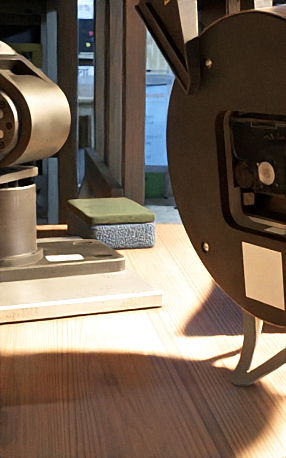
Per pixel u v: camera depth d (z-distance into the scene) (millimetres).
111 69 1447
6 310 537
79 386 440
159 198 6287
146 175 6280
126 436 383
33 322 545
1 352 489
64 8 1778
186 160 478
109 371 462
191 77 441
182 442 377
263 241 438
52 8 2726
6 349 494
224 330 534
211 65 441
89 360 478
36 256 615
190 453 367
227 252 466
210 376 457
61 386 440
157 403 420
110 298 564
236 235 456
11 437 380
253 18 404
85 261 618
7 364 470
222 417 404
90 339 514
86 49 6064
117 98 1459
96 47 1725
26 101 562
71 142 1836
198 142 464
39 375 454
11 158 575
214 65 437
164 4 465
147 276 664
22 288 581
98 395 429
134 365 471
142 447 372
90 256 634
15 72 614
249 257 450
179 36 454
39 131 575
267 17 396
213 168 459
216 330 534
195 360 480
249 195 460
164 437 382
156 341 512
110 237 747
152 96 5823
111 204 801
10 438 379
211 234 475
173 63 461
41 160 3860
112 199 829
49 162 2824
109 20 1431
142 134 1231
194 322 550
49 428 390
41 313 547
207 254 483
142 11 488
